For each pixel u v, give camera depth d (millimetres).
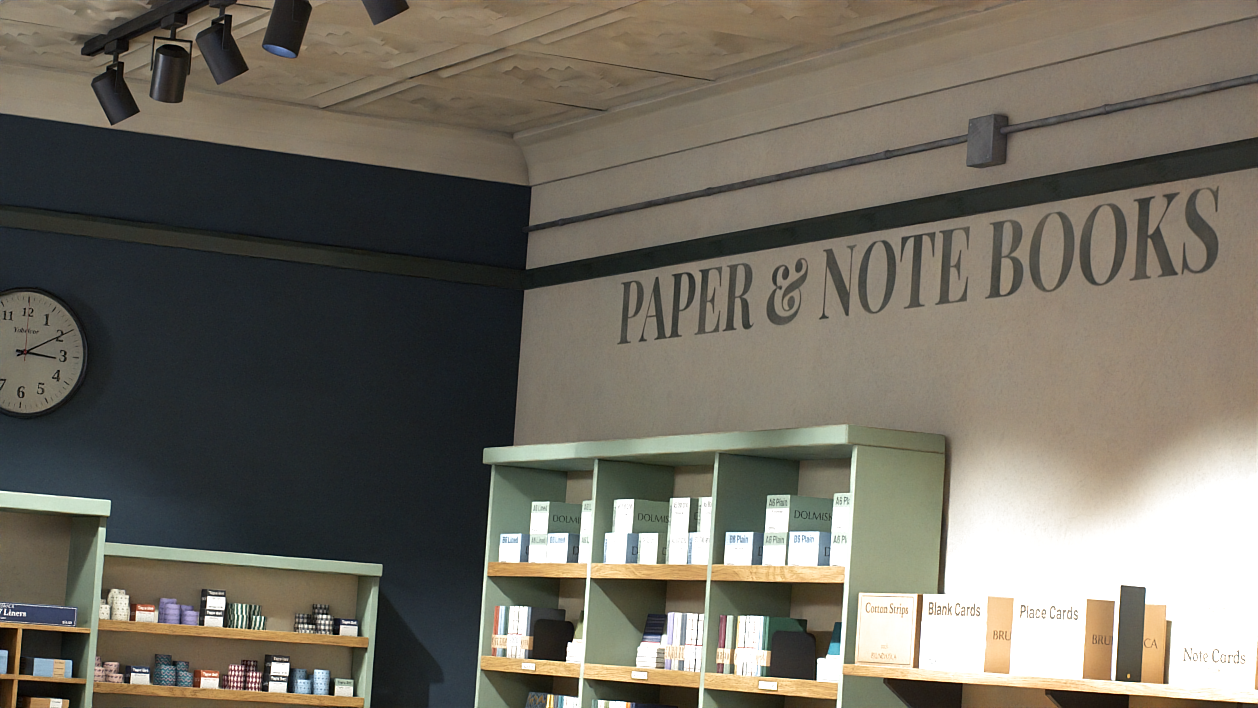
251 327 9045
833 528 7274
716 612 7693
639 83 8398
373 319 9216
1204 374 6445
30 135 8780
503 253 9416
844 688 7093
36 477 8736
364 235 9217
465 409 9334
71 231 8801
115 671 8723
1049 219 7003
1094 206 6853
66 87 8764
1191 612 5990
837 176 7854
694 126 8498
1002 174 7190
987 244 7216
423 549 9249
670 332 8570
